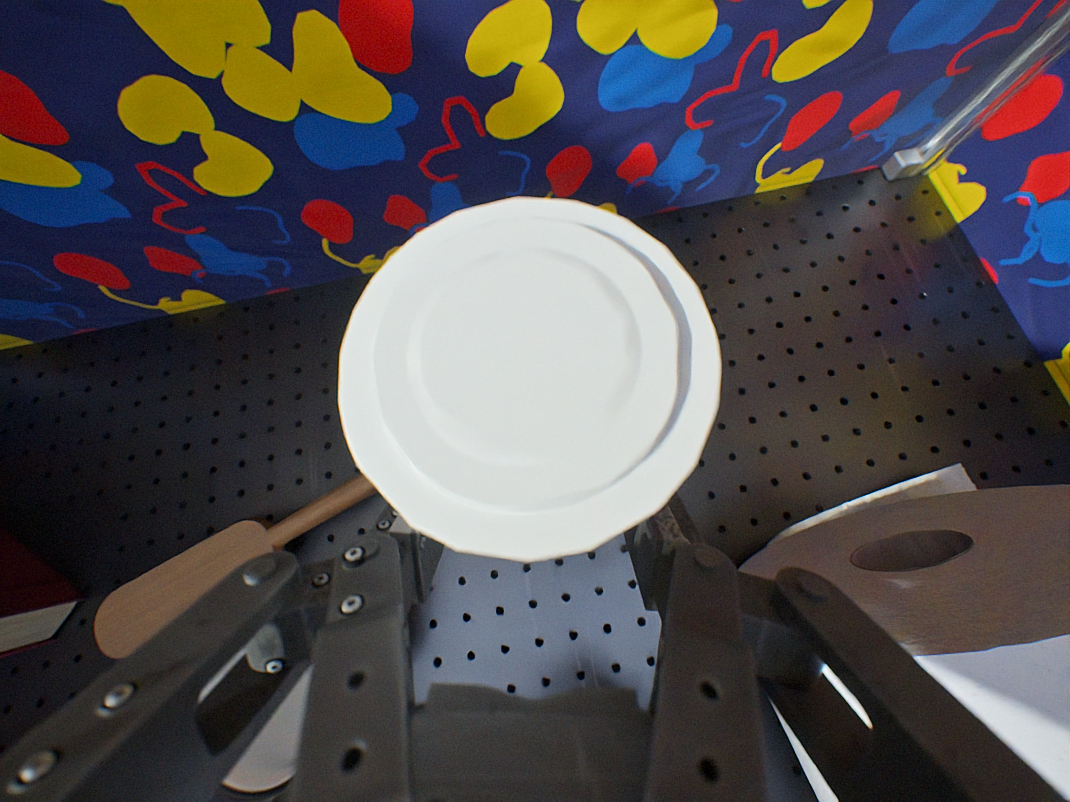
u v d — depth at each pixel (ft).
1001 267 1.034
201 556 0.867
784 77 0.835
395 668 0.168
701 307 0.220
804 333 1.050
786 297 1.083
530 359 0.205
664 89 0.808
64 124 0.660
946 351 1.012
